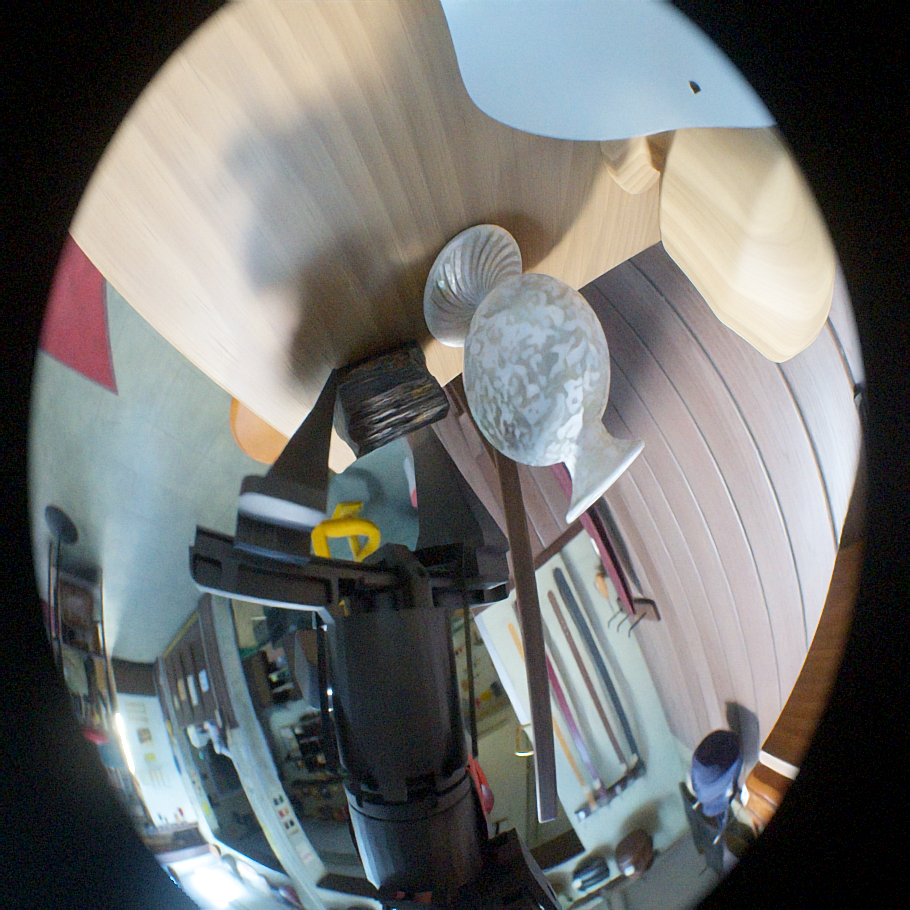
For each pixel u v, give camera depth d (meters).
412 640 0.088
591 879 0.452
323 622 0.098
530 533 1.175
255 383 0.123
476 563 0.134
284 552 0.079
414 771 0.067
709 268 0.070
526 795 1.859
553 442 0.112
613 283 0.368
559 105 0.057
